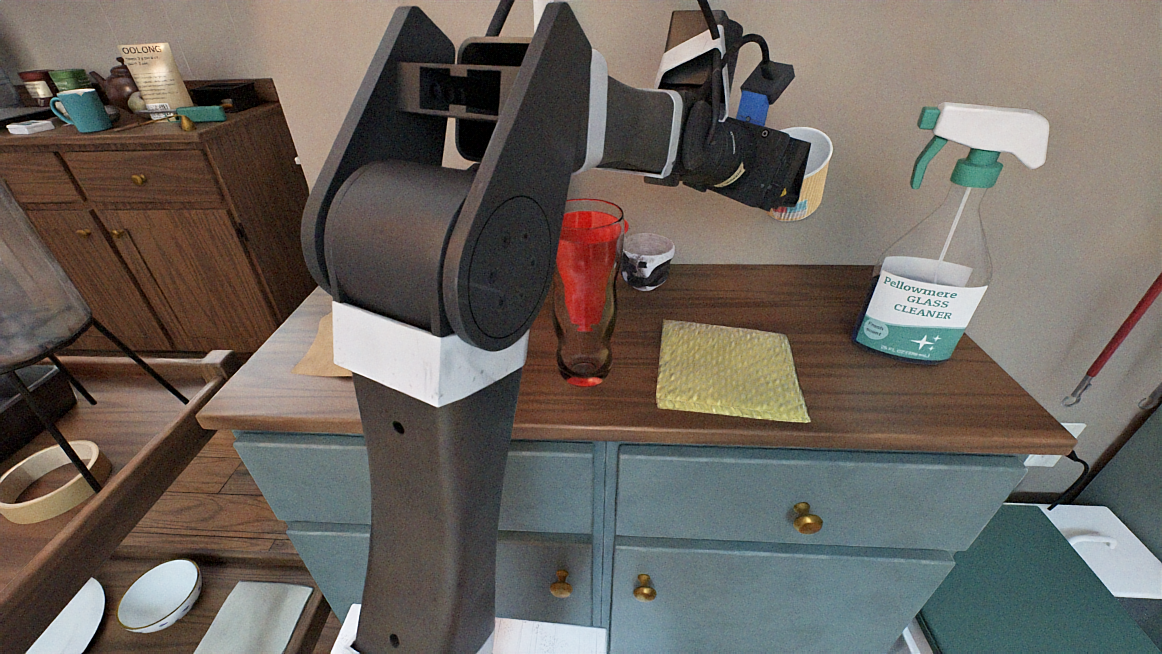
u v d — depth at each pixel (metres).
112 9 1.505
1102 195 0.658
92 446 0.526
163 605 0.864
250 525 1.302
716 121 0.373
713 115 0.372
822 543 0.564
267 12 0.603
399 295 0.170
